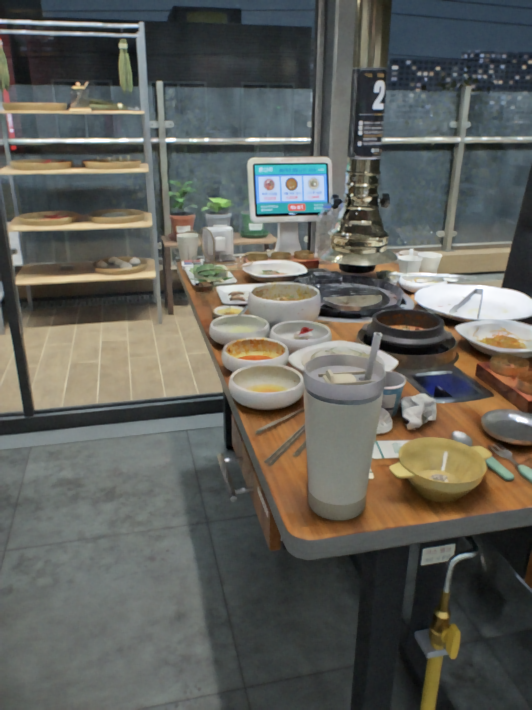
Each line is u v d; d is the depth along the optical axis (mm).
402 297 1589
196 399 2529
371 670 929
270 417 1016
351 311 1500
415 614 915
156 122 3969
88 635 1475
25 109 3111
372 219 1745
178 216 3659
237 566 1701
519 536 885
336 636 1476
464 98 4336
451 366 1217
